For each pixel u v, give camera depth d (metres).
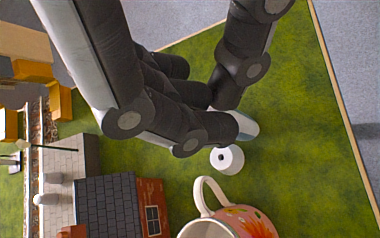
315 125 0.356
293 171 0.359
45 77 0.517
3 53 0.462
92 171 0.478
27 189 0.548
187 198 0.415
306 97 0.366
